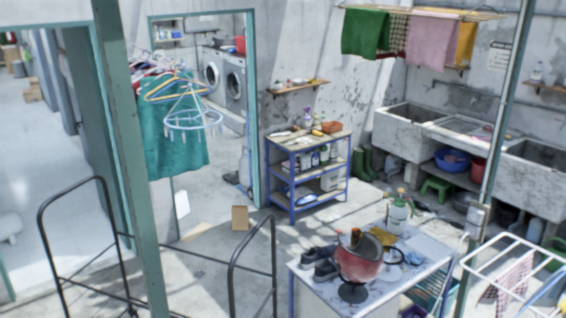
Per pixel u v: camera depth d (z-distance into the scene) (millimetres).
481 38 4421
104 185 2686
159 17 3267
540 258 3809
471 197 4665
